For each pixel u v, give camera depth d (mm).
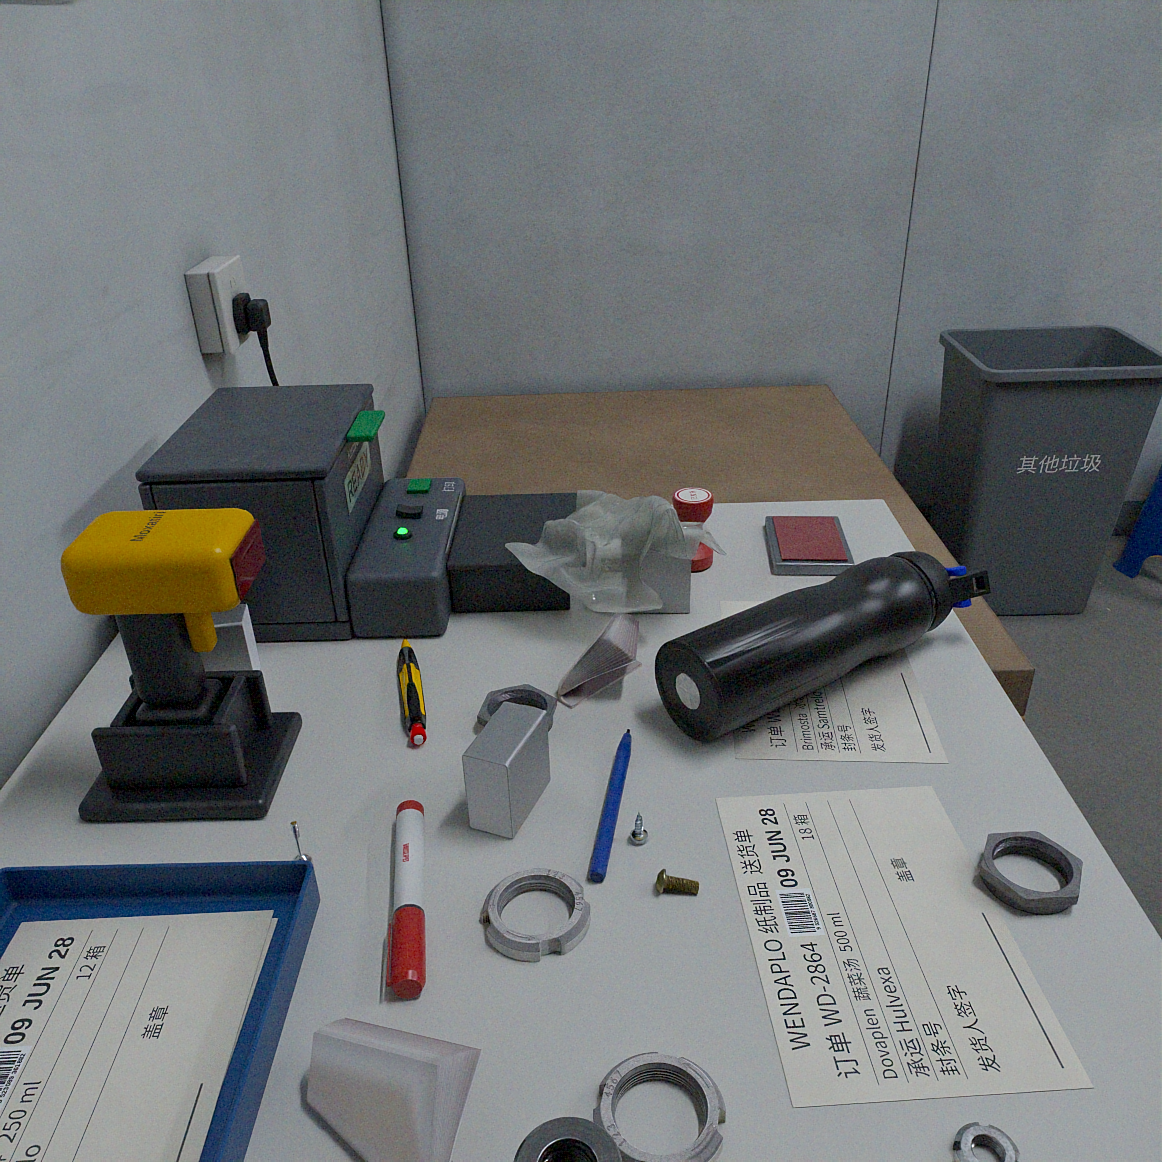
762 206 2261
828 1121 454
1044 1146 441
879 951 534
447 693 751
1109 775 1845
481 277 2338
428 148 2201
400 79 2134
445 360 2435
